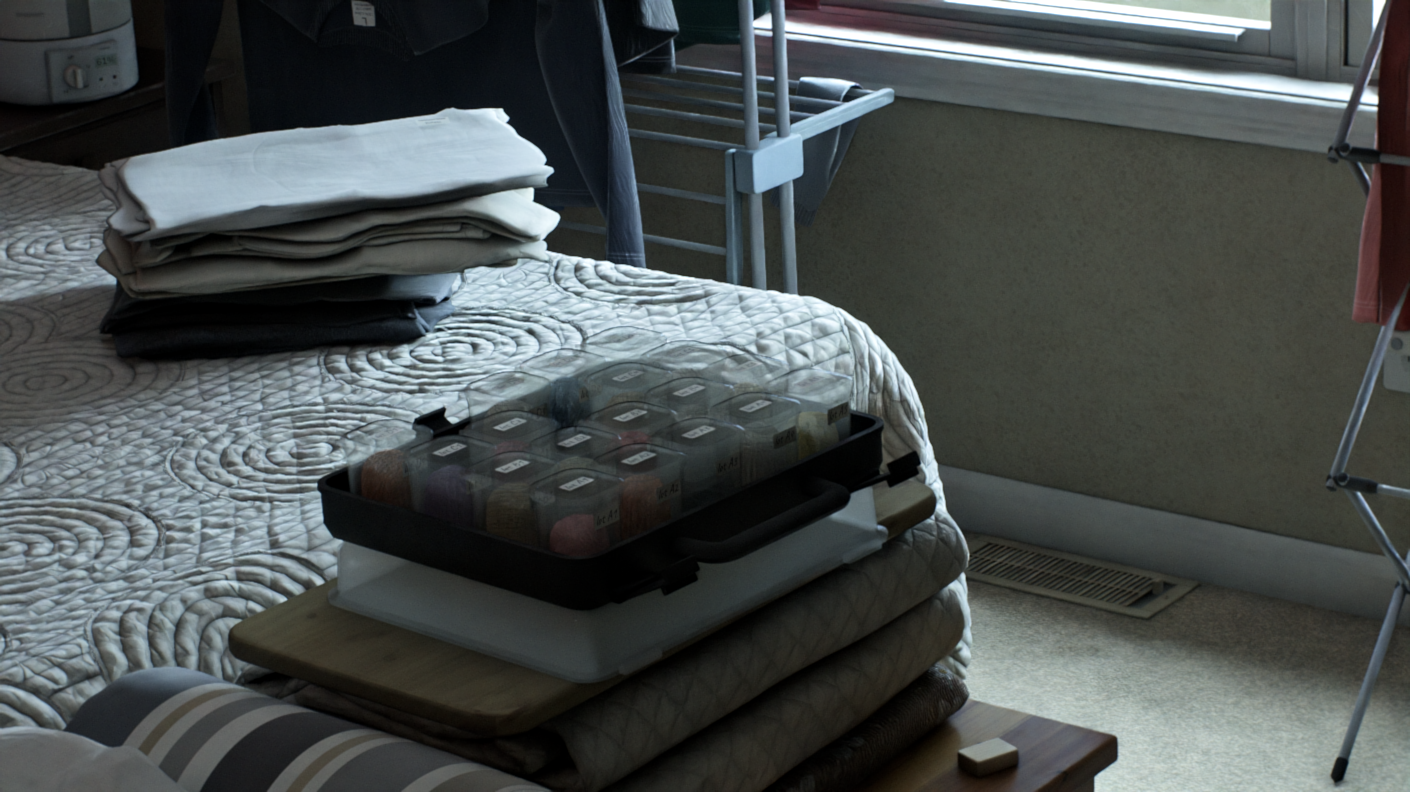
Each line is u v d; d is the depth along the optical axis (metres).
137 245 3.635
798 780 2.811
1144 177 4.525
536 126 4.266
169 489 3.283
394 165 3.731
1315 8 4.379
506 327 3.692
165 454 3.374
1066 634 4.501
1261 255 4.453
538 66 4.231
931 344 4.814
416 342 3.655
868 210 4.813
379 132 3.837
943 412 4.836
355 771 2.505
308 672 2.632
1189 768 4.115
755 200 4.388
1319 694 4.289
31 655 2.896
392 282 3.658
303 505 3.223
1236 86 4.403
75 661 2.892
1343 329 4.411
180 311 3.672
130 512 3.230
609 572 2.551
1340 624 4.484
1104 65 4.534
